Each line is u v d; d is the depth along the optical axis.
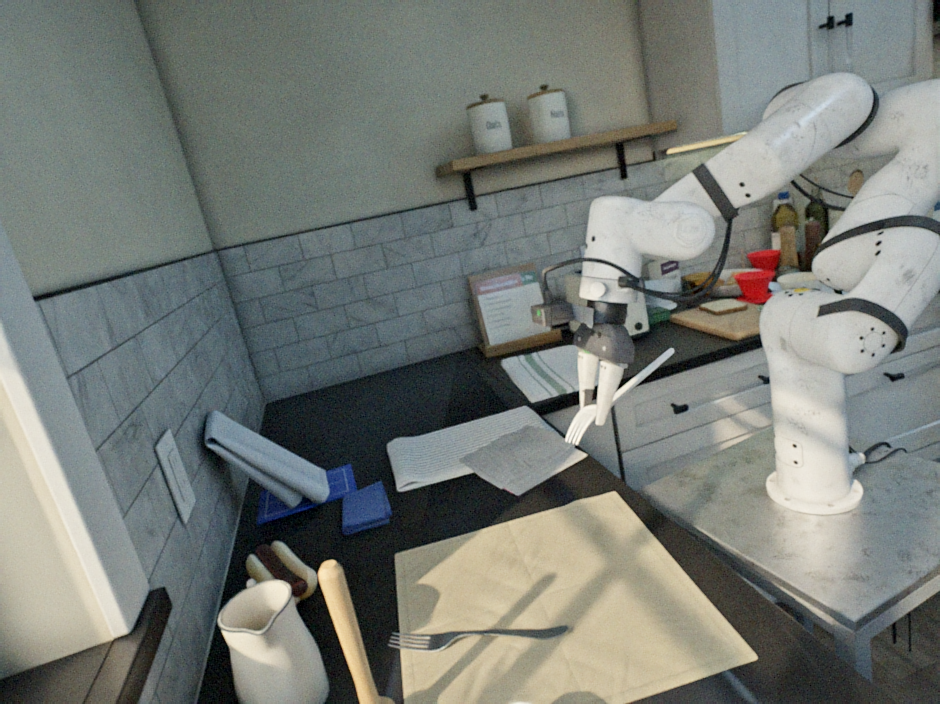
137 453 0.672
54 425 0.489
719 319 1.575
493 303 1.793
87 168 0.786
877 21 1.694
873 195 0.752
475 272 1.844
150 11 1.474
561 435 1.119
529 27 1.749
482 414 1.305
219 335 1.334
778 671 0.538
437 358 1.838
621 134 1.688
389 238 1.747
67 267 0.639
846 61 1.682
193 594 0.729
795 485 0.830
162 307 0.934
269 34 1.558
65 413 0.512
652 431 1.424
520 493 0.937
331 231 1.696
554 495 0.914
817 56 1.651
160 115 1.377
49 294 0.562
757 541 0.780
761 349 1.472
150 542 0.642
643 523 0.797
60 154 0.707
